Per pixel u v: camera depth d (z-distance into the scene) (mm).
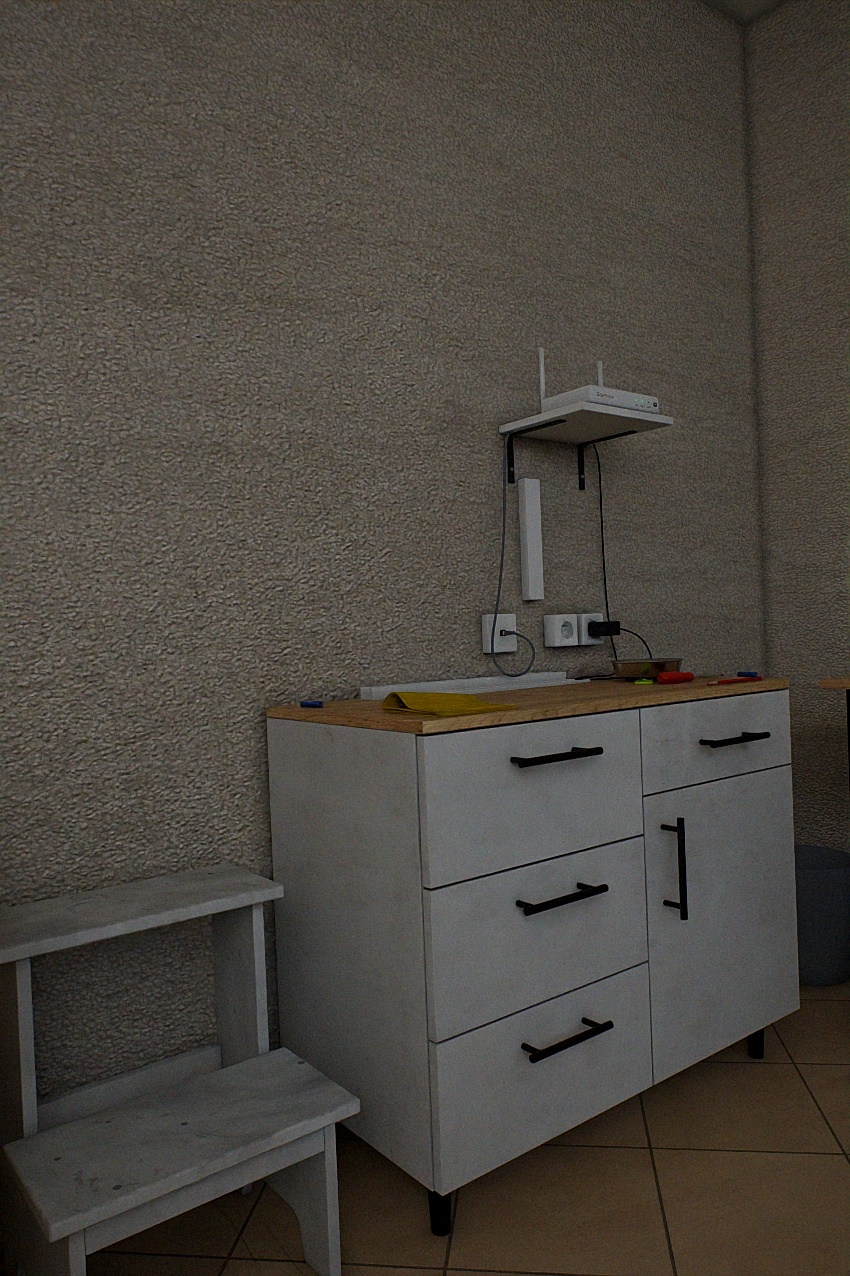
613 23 2188
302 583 1648
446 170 1866
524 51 2006
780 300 2466
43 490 1377
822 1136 1529
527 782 1350
